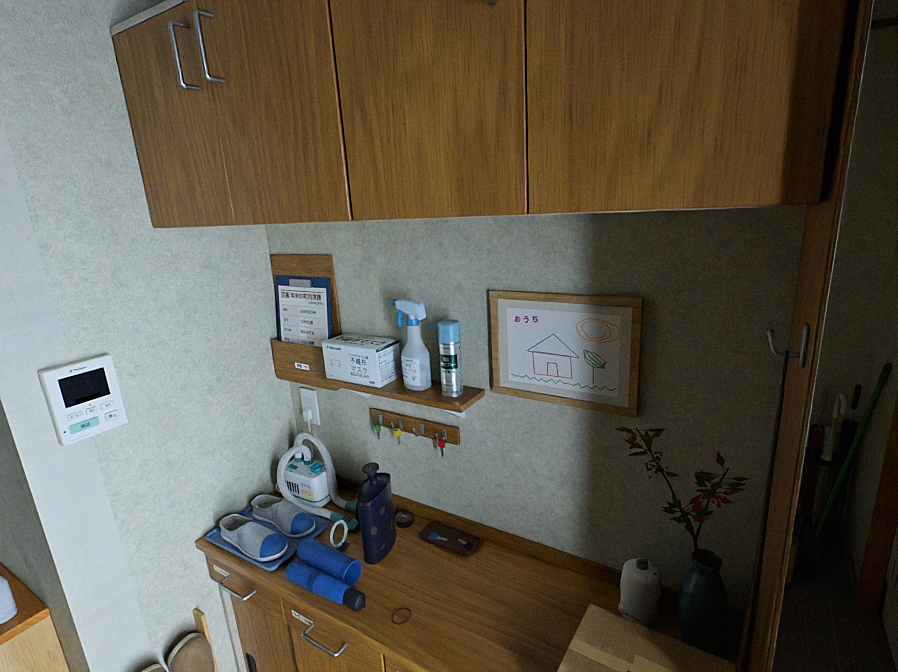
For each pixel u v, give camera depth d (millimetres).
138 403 1210
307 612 1173
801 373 588
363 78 760
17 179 975
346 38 758
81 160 1062
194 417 1338
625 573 1014
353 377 1279
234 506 1473
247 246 1427
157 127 1077
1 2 930
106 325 1134
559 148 629
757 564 650
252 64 877
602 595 1104
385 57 730
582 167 620
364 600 1089
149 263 1201
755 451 905
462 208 726
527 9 606
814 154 496
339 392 1485
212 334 1360
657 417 986
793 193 514
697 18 519
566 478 1137
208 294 1339
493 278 1103
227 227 1368
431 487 1380
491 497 1272
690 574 940
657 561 1068
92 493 1142
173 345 1270
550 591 1124
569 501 1148
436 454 1337
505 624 1044
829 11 464
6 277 975
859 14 445
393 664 1038
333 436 1555
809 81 484
